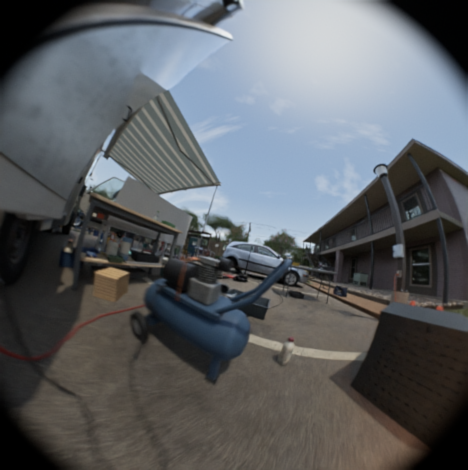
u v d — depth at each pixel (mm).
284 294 2304
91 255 561
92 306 375
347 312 1216
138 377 189
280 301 1749
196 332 360
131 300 693
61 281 312
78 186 924
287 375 342
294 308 1448
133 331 394
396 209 809
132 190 1183
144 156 1606
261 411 164
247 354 512
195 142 1346
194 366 356
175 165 1878
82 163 225
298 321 1021
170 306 442
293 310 1363
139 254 1174
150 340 415
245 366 413
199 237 9716
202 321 387
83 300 357
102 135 246
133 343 337
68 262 493
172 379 248
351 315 1070
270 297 1929
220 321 388
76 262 396
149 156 1616
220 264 471
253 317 1055
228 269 491
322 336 688
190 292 458
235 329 361
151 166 1907
